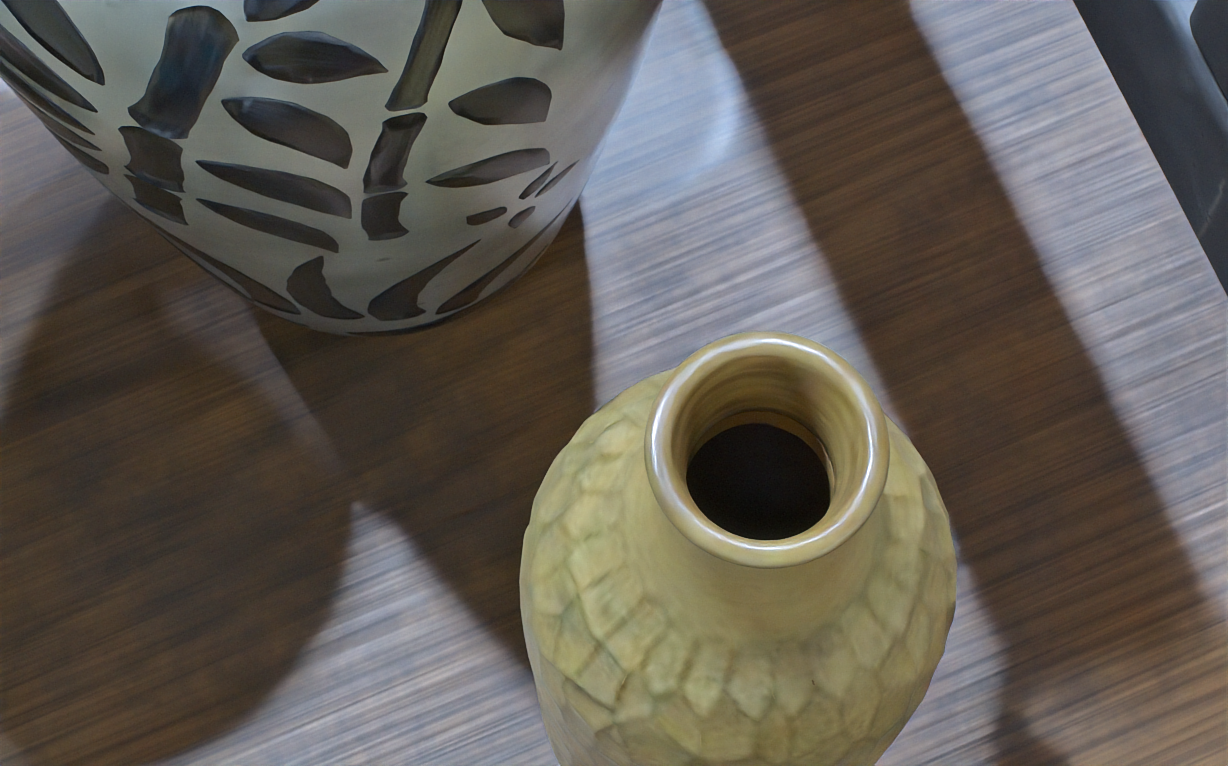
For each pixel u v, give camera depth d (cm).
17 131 55.5
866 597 38.0
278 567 53.0
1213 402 53.7
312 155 37.7
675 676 38.3
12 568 53.0
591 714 40.3
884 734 40.6
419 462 53.5
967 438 53.6
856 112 55.5
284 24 34.7
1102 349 54.1
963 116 55.5
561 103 39.8
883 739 41.4
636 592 38.0
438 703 52.2
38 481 53.5
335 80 35.8
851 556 37.1
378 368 54.1
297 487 53.4
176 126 37.0
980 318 54.3
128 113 37.1
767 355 34.7
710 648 37.8
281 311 50.3
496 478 53.4
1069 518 53.1
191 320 54.4
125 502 53.4
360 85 36.0
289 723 52.1
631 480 38.1
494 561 53.0
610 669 39.0
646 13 40.4
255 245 43.0
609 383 53.9
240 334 54.3
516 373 54.0
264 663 52.4
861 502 34.0
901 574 38.6
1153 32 41.3
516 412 53.8
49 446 53.7
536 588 40.4
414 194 40.4
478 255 46.4
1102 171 55.1
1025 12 56.1
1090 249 54.6
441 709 52.2
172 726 52.1
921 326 54.2
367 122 37.0
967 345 54.1
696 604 37.1
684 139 55.4
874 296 54.4
